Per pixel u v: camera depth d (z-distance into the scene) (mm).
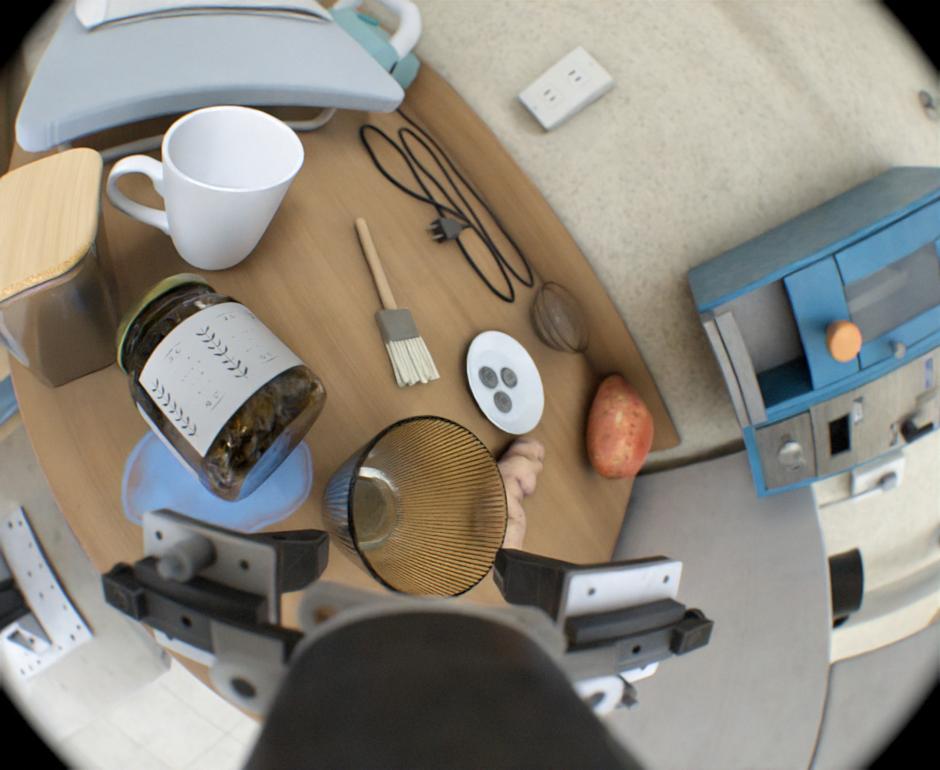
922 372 111
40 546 155
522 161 432
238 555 64
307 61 180
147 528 58
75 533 80
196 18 104
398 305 292
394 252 311
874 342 149
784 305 247
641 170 354
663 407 483
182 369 100
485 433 310
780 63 157
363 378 245
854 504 319
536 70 342
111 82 61
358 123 346
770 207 277
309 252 246
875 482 263
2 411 233
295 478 186
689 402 468
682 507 406
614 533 408
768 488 270
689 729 136
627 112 320
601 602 77
